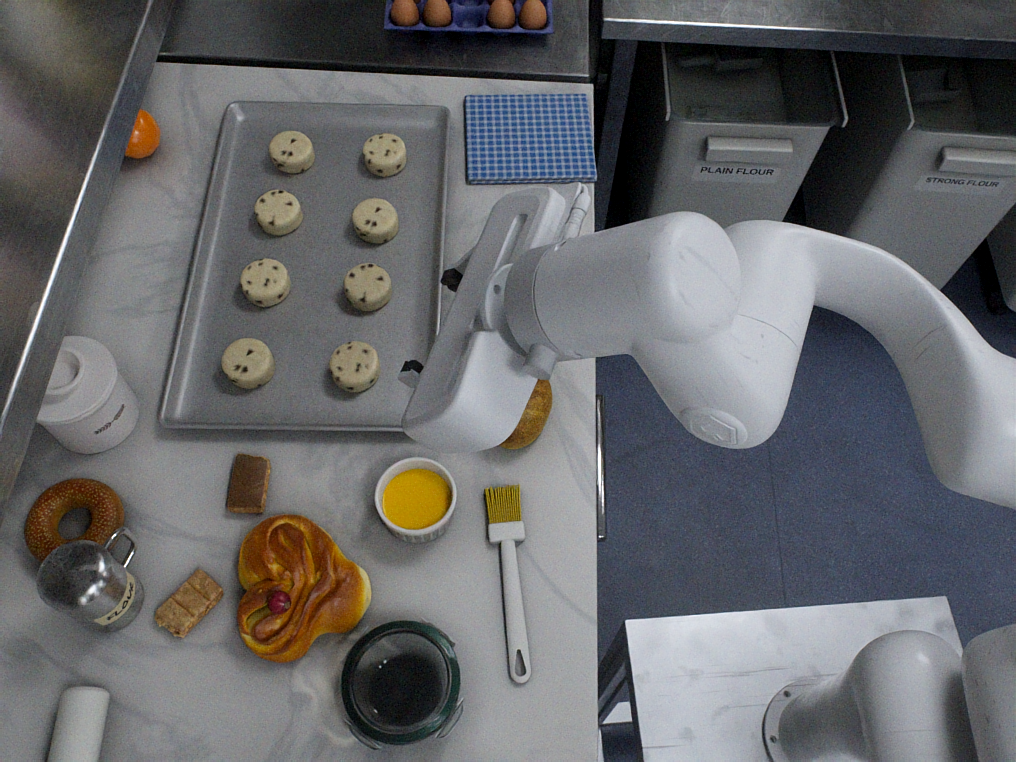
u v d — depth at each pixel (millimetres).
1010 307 2137
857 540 1959
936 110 1985
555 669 930
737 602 1884
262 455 1036
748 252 527
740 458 2046
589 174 1246
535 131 1282
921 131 1615
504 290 549
